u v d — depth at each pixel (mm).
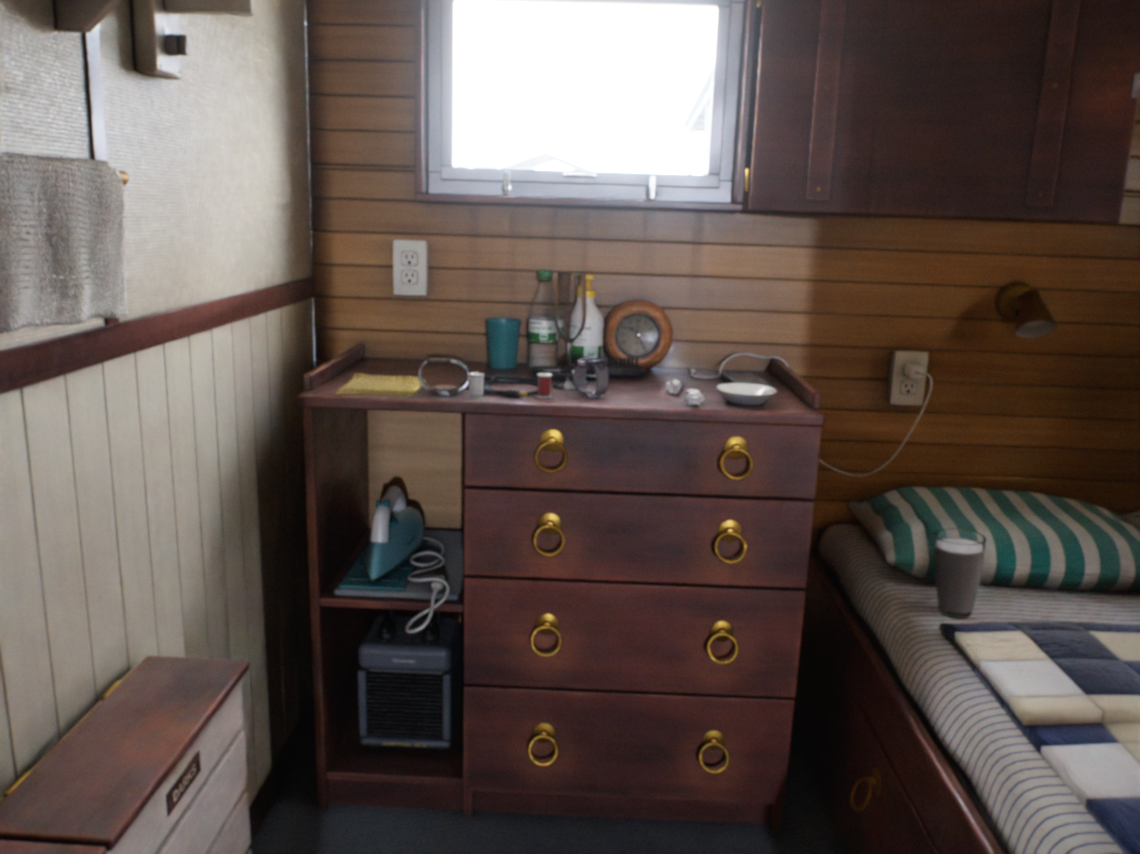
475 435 1629
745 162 1861
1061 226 1934
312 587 1726
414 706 1867
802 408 1637
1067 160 1640
